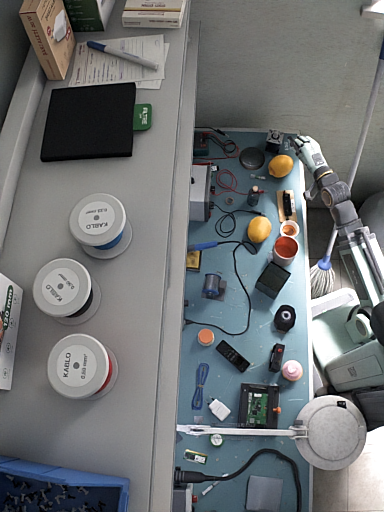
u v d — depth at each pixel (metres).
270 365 1.240
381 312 0.752
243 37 1.305
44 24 0.527
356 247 1.209
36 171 0.563
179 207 0.892
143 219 0.528
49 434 0.440
